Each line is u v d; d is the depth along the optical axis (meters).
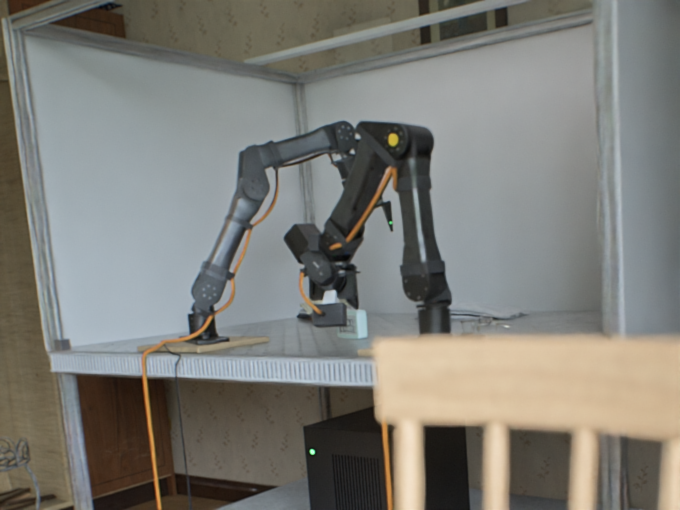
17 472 3.440
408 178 1.574
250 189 1.960
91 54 2.220
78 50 2.189
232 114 2.618
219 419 3.509
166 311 2.446
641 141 1.327
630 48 1.276
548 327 1.969
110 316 2.296
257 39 3.069
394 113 2.654
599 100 1.261
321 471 2.146
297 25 2.962
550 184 2.406
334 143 2.039
